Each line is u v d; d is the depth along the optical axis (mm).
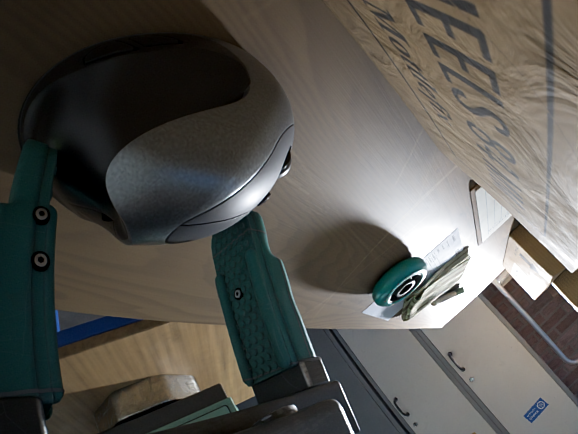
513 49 55
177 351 389
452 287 712
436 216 377
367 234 305
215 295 219
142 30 81
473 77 83
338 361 1586
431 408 1396
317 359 119
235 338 119
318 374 115
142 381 370
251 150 92
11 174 72
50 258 50
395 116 211
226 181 84
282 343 110
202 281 200
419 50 95
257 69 108
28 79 59
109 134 72
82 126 67
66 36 61
